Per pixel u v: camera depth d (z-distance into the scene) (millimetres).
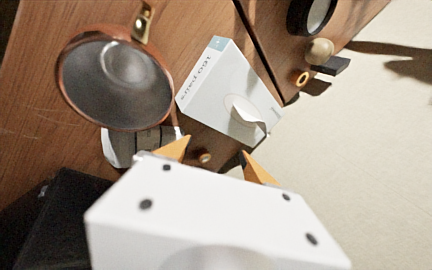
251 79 206
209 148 349
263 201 78
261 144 393
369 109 269
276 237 60
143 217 50
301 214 79
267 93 241
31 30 125
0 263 137
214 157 385
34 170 201
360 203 234
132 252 54
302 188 294
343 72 321
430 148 208
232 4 179
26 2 115
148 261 56
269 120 297
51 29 129
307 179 294
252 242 55
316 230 71
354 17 283
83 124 191
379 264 201
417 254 185
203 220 57
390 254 198
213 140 336
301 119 345
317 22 219
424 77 237
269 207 75
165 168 75
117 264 57
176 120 253
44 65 142
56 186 190
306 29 207
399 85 253
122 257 55
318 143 304
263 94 238
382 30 300
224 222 59
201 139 315
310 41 273
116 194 55
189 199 64
